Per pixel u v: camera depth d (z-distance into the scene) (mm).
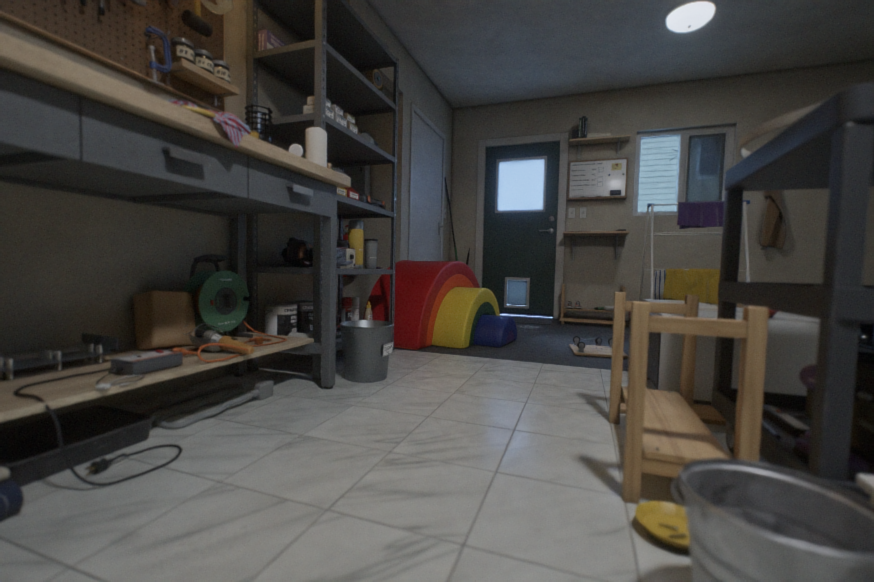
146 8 1499
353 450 1170
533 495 956
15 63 719
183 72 1581
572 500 939
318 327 1880
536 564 732
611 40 3456
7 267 1185
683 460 892
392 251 2615
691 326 878
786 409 1209
